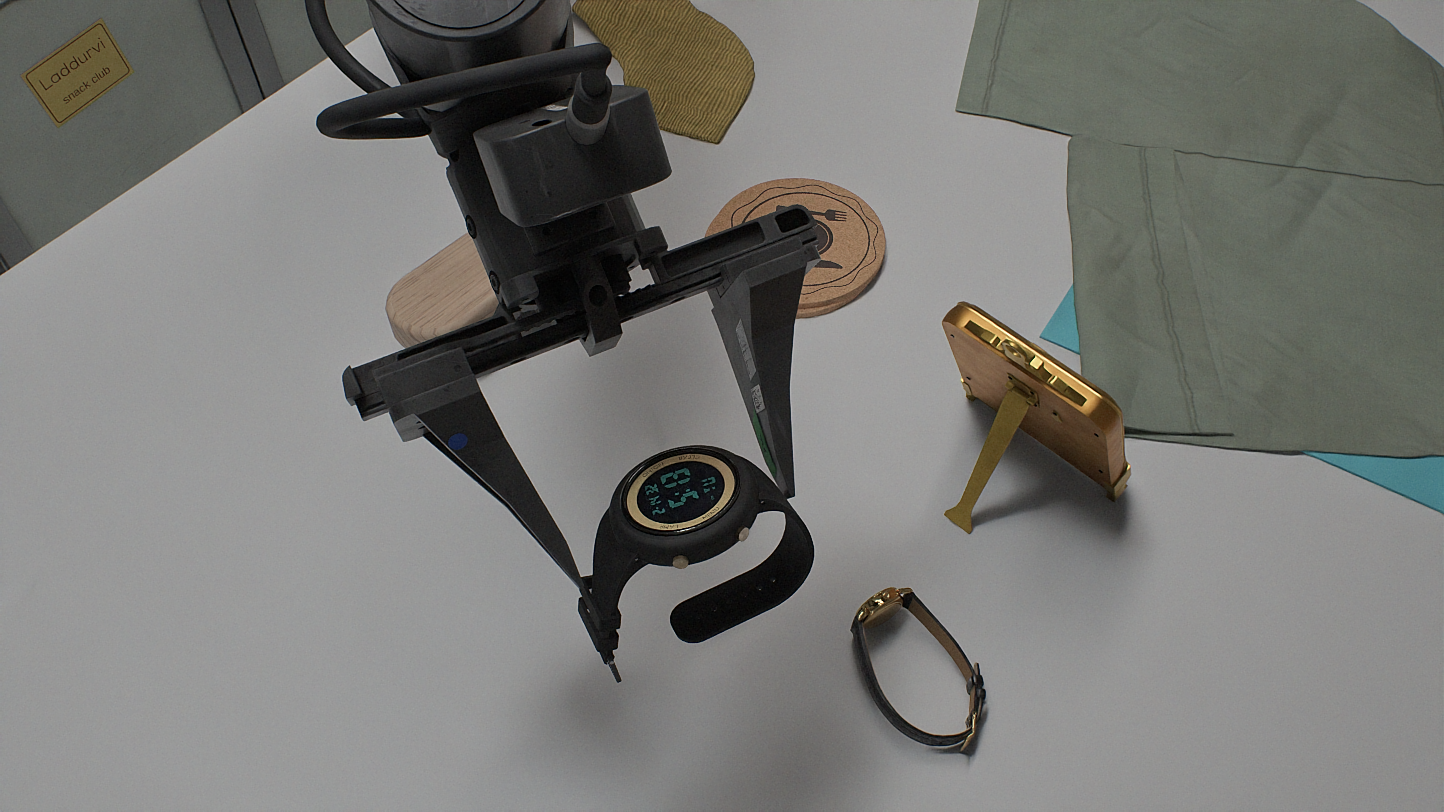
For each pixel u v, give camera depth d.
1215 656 0.582
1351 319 0.697
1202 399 0.662
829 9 0.875
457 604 0.601
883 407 0.669
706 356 0.691
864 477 0.643
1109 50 0.842
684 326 0.704
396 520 0.630
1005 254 0.735
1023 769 0.551
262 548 0.621
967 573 0.609
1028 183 0.770
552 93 0.425
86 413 0.671
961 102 0.812
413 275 0.670
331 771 0.553
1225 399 0.663
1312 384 0.670
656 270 0.446
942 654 0.584
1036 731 0.561
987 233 0.745
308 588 0.607
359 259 0.737
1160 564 0.611
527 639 0.590
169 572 0.613
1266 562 0.611
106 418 0.669
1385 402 0.663
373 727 0.565
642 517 0.413
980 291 0.718
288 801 0.545
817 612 0.597
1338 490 0.635
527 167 0.345
